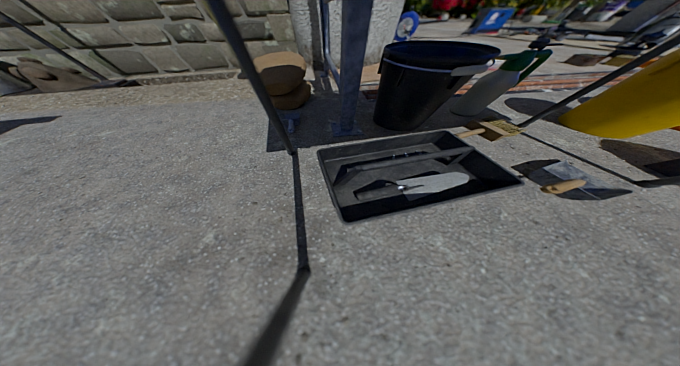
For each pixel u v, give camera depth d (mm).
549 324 207
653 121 406
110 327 215
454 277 246
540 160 424
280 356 193
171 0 810
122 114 678
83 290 244
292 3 932
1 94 890
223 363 190
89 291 243
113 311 226
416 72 325
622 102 424
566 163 409
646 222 300
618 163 409
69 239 301
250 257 272
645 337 198
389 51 334
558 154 439
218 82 960
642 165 403
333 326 211
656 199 333
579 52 1311
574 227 296
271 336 97
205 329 211
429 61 292
